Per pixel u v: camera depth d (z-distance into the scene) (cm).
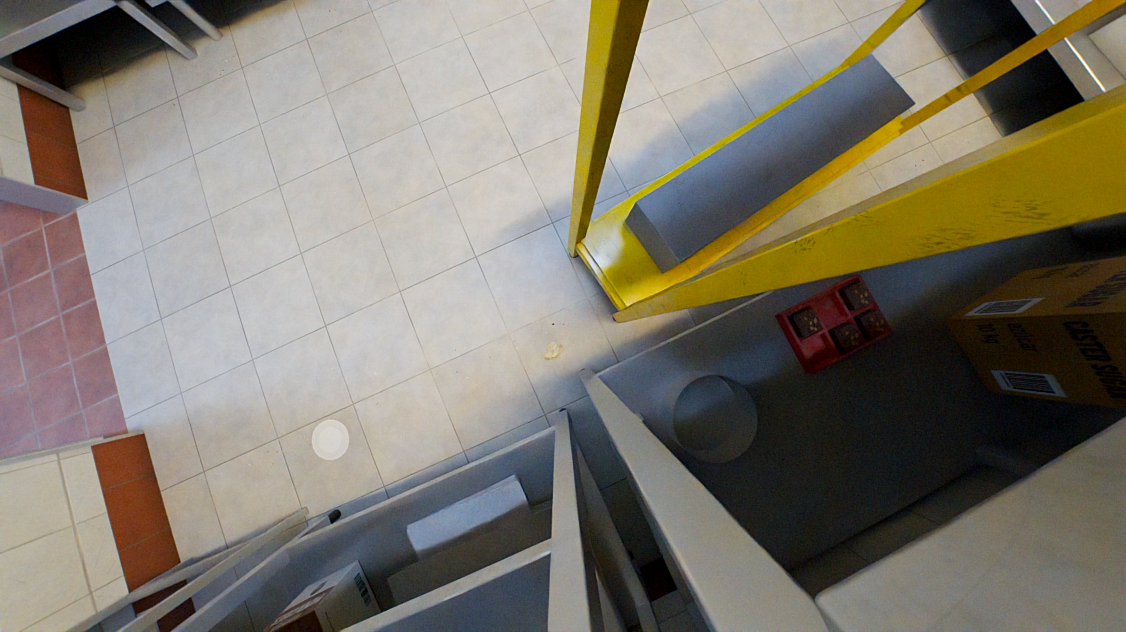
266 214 85.1
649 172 84.6
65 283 83.8
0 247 85.5
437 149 86.5
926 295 59.4
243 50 92.0
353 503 75.4
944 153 84.0
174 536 75.0
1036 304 48.5
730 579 9.8
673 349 59.0
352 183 85.7
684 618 56.4
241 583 50.4
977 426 56.2
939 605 5.6
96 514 64.8
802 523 54.8
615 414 31.8
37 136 81.1
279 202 85.5
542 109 87.4
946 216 10.3
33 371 80.8
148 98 90.6
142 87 91.1
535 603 25.2
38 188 77.3
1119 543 5.2
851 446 56.3
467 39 90.8
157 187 86.8
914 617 5.6
